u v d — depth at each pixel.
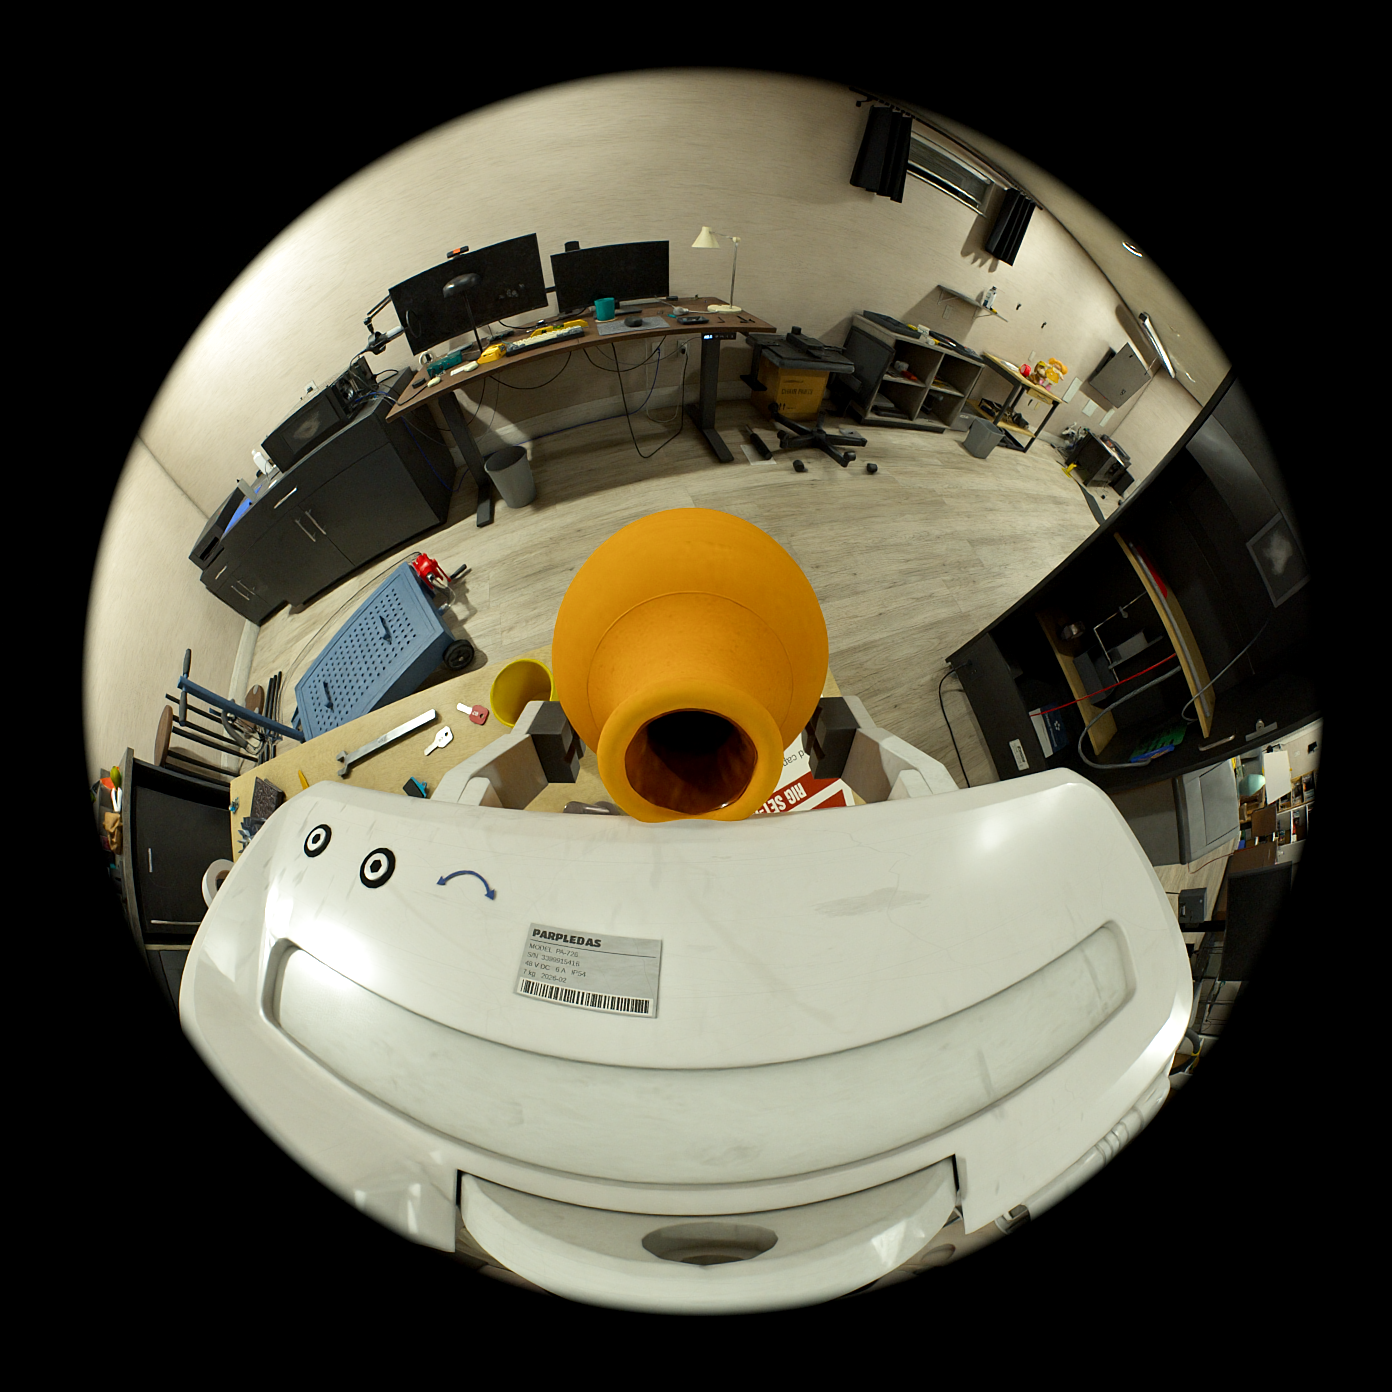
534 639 1.256
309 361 0.544
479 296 0.683
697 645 0.061
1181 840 0.427
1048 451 2.421
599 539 1.426
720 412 1.841
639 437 1.712
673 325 0.916
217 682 0.847
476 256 0.511
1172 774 0.373
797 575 0.074
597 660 0.068
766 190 0.592
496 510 1.499
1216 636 0.330
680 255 0.944
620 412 1.795
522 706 0.393
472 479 1.602
